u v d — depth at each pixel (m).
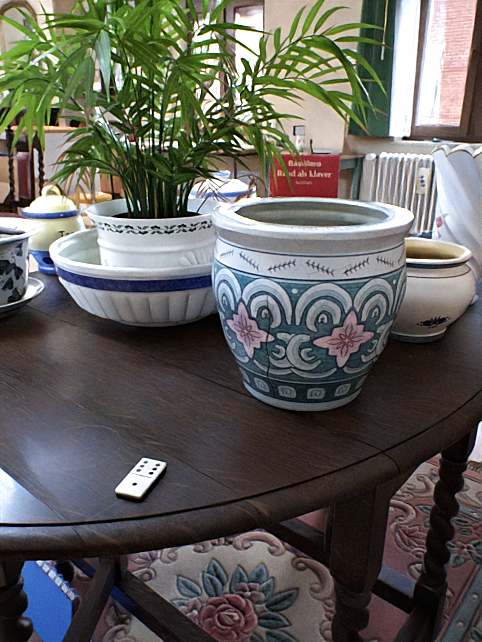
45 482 0.466
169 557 1.328
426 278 0.692
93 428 0.545
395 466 0.502
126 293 0.716
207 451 0.508
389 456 0.508
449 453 0.878
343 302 0.494
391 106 4.144
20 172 3.137
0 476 0.473
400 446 0.522
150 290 0.709
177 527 0.424
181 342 0.748
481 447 1.797
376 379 0.646
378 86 3.948
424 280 0.690
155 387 0.626
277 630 1.145
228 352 0.717
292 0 4.464
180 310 0.743
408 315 0.709
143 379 0.644
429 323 0.714
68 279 0.750
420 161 4.056
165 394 0.610
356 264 0.489
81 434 0.535
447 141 4.068
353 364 0.540
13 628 0.677
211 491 0.455
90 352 0.716
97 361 0.691
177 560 1.320
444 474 0.900
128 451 0.508
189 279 0.715
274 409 0.580
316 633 1.136
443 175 0.840
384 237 0.488
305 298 0.492
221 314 0.569
